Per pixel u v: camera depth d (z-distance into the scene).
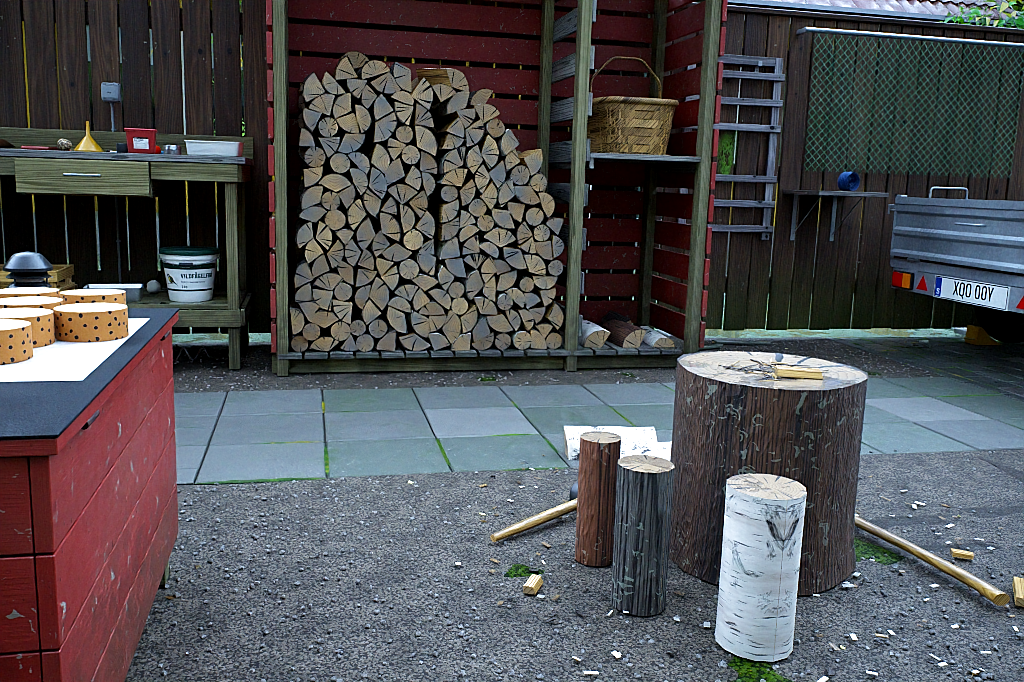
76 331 1.441
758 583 1.559
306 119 3.550
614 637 1.656
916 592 1.886
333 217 3.645
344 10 4.128
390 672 1.518
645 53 4.476
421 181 3.692
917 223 4.461
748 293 4.911
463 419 3.103
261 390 3.433
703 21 3.994
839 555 1.906
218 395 3.334
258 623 1.669
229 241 3.673
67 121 4.019
